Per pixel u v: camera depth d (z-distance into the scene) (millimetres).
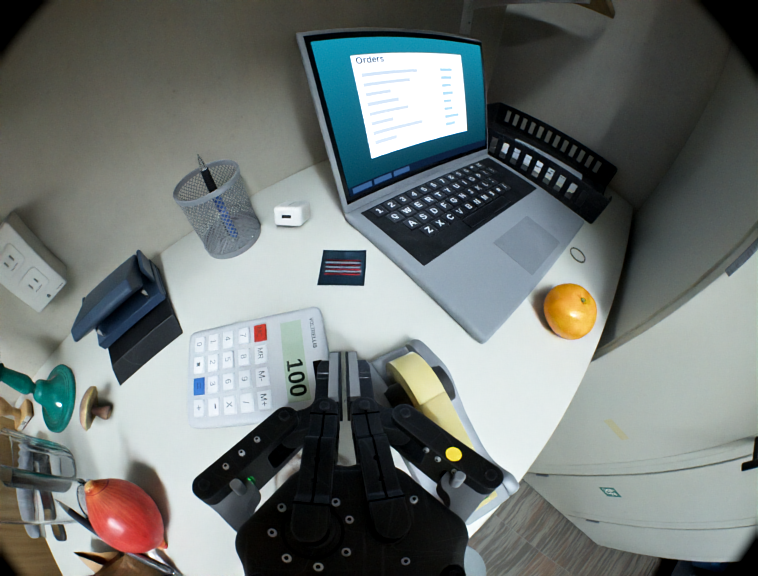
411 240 298
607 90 315
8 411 113
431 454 100
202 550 138
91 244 213
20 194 97
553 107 452
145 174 224
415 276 275
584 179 449
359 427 107
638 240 344
